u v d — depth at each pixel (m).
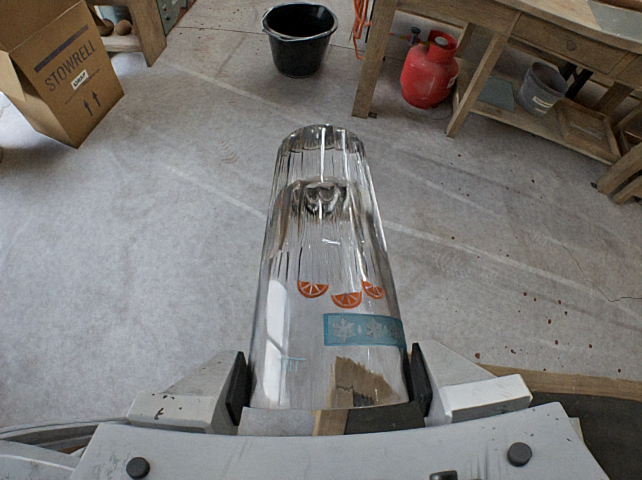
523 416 0.077
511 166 1.494
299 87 1.570
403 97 1.598
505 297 1.227
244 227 1.257
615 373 1.120
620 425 0.339
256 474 0.071
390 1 0.991
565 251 1.335
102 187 1.278
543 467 0.063
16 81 0.944
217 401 0.103
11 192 1.233
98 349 1.029
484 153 1.507
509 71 1.821
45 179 1.273
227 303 1.141
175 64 1.595
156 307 1.112
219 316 1.121
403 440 0.077
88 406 0.946
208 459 0.075
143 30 1.397
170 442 0.079
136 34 1.463
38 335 1.016
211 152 1.381
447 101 1.625
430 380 0.111
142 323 1.084
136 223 1.228
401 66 1.705
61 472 0.304
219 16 1.797
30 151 1.327
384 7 1.017
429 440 0.076
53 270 1.120
